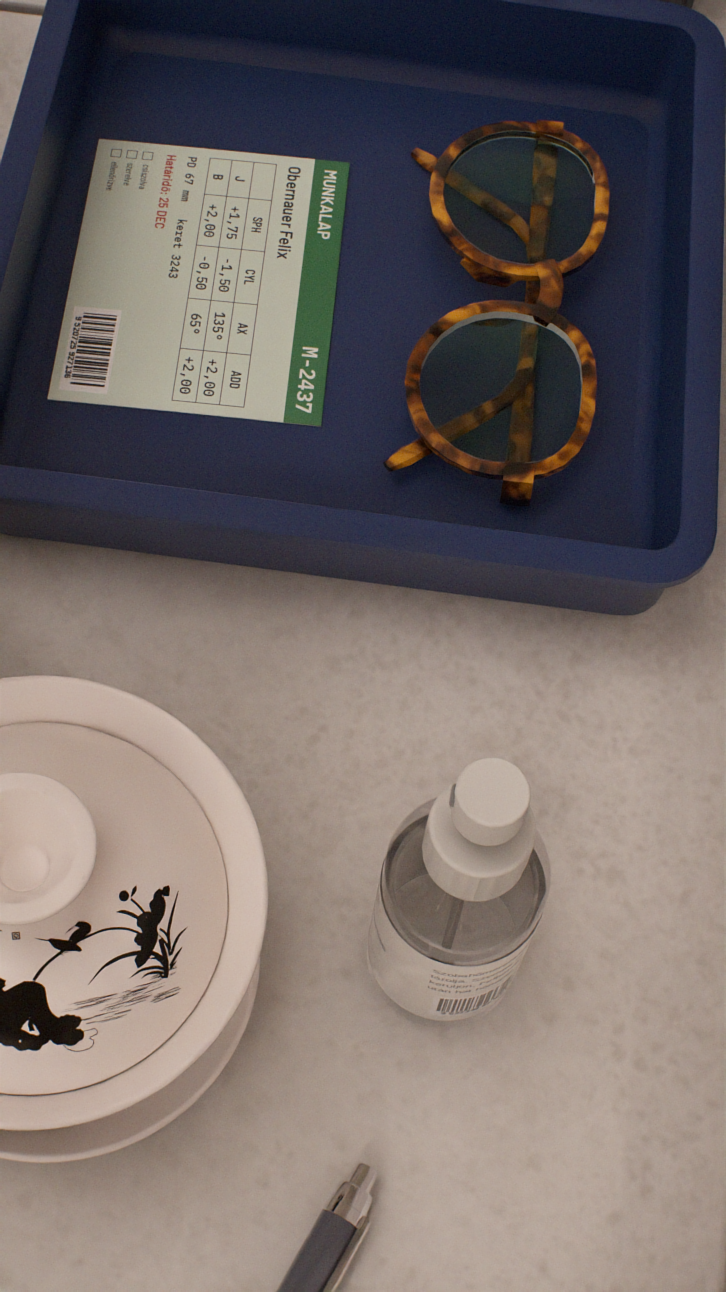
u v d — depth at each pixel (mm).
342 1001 486
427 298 584
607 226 602
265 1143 469
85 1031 405
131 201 594
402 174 606
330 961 491
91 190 595
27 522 527
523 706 528
